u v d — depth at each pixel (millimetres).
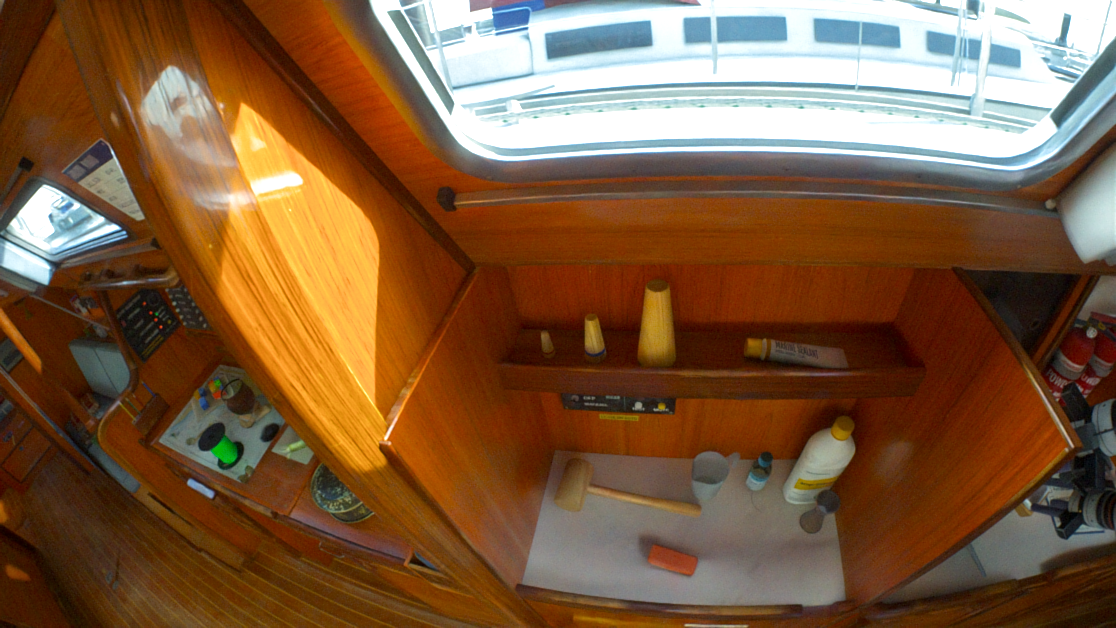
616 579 646
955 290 357
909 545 379
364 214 319
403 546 784
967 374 327
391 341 359
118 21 104
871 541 481
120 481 1405
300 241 254
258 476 960
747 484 729
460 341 464
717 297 556
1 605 631
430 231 415
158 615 1197
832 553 583
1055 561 355
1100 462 214
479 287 513
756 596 565
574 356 605
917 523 374
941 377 378
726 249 414
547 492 814
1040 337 538
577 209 378
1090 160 158
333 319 287
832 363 493
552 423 828
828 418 660
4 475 1574
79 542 1459
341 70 234
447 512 421
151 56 126
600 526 736
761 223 359
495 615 958
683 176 313
